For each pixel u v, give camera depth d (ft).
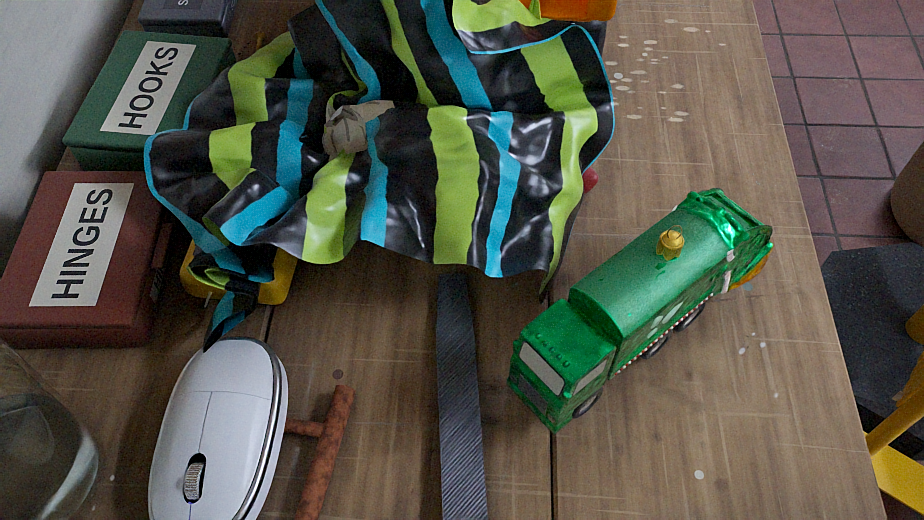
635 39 1.935
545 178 1.446
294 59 1.671
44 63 1.774
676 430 1.348
